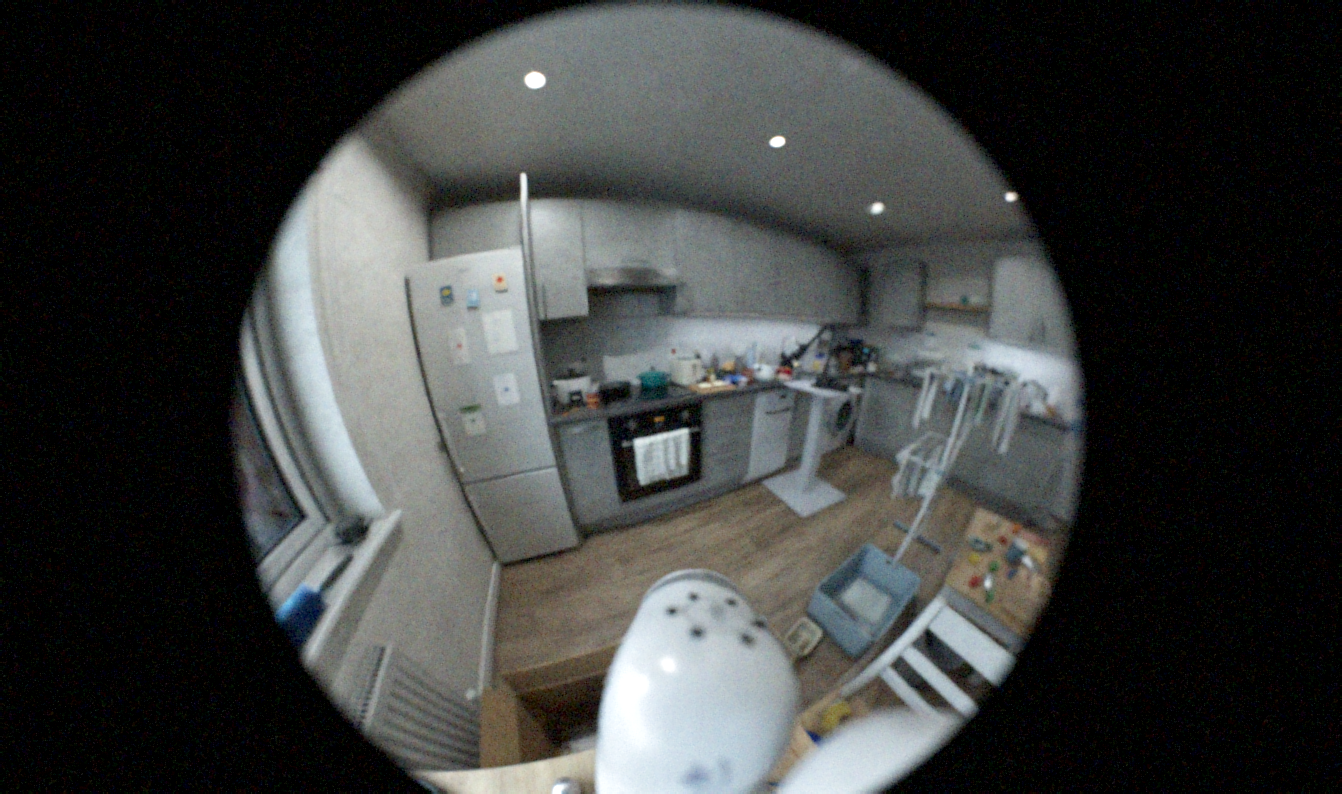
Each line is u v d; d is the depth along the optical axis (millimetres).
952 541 1116
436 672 486
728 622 83
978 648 184
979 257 1190
